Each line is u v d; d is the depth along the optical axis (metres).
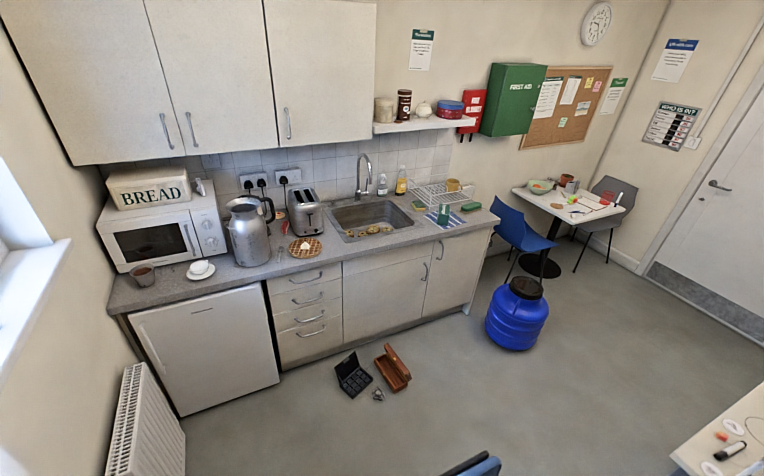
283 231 1.855
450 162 2.494
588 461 1.776
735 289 2.576
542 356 2.337
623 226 3.229
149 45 1.202
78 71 1.159
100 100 1.224
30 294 0.876
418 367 2.216
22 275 0.936
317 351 2.089
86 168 1.444
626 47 2.646
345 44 1.477
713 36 2.408
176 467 1.443
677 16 2.564
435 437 1.844
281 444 1.777
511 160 2.763
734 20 2.299
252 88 1.413
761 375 2.288
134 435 1.107
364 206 2.219
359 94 1.621
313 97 1.537
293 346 1.970
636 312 2.755
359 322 2.116
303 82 1.486
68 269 1.118
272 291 1.689
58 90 1.163
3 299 0.857
